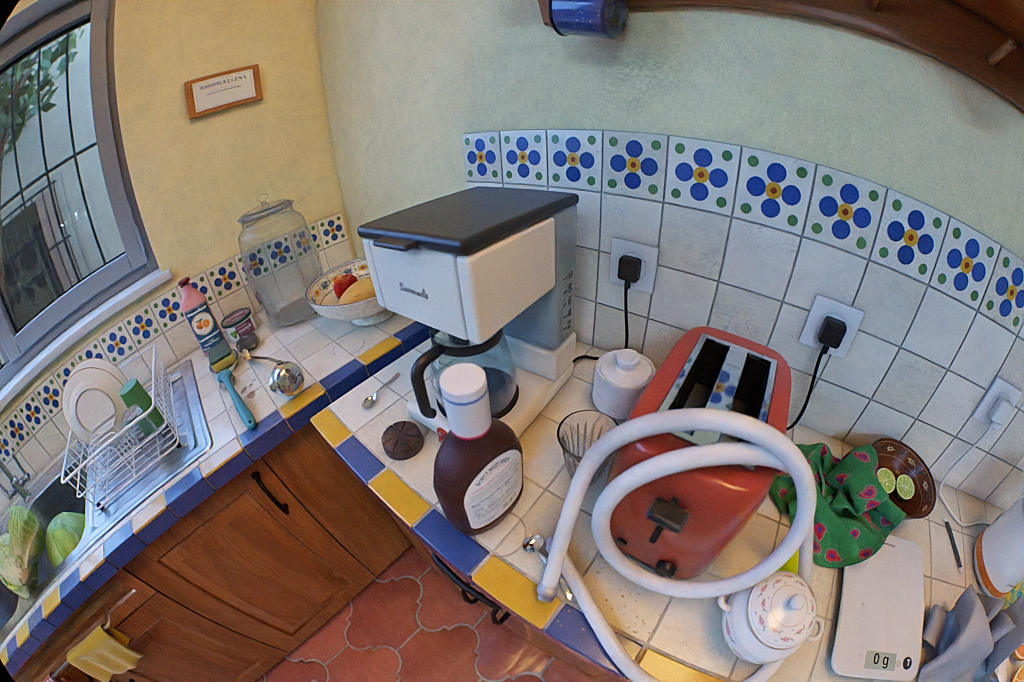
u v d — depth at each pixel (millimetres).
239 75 604
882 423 384
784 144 339
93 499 312
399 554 1068
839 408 434
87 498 292
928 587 194
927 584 199
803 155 329
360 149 888
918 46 126
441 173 748
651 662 258
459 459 322
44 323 362
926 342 293
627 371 525
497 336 468
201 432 529
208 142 639
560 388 624
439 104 644
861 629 197
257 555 600
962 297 228
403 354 791
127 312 584
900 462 348
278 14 595
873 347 361
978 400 235
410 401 555
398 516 428
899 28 131
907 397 339
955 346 255
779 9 226
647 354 646
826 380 439
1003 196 127
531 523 416
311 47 743
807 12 205
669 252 521
